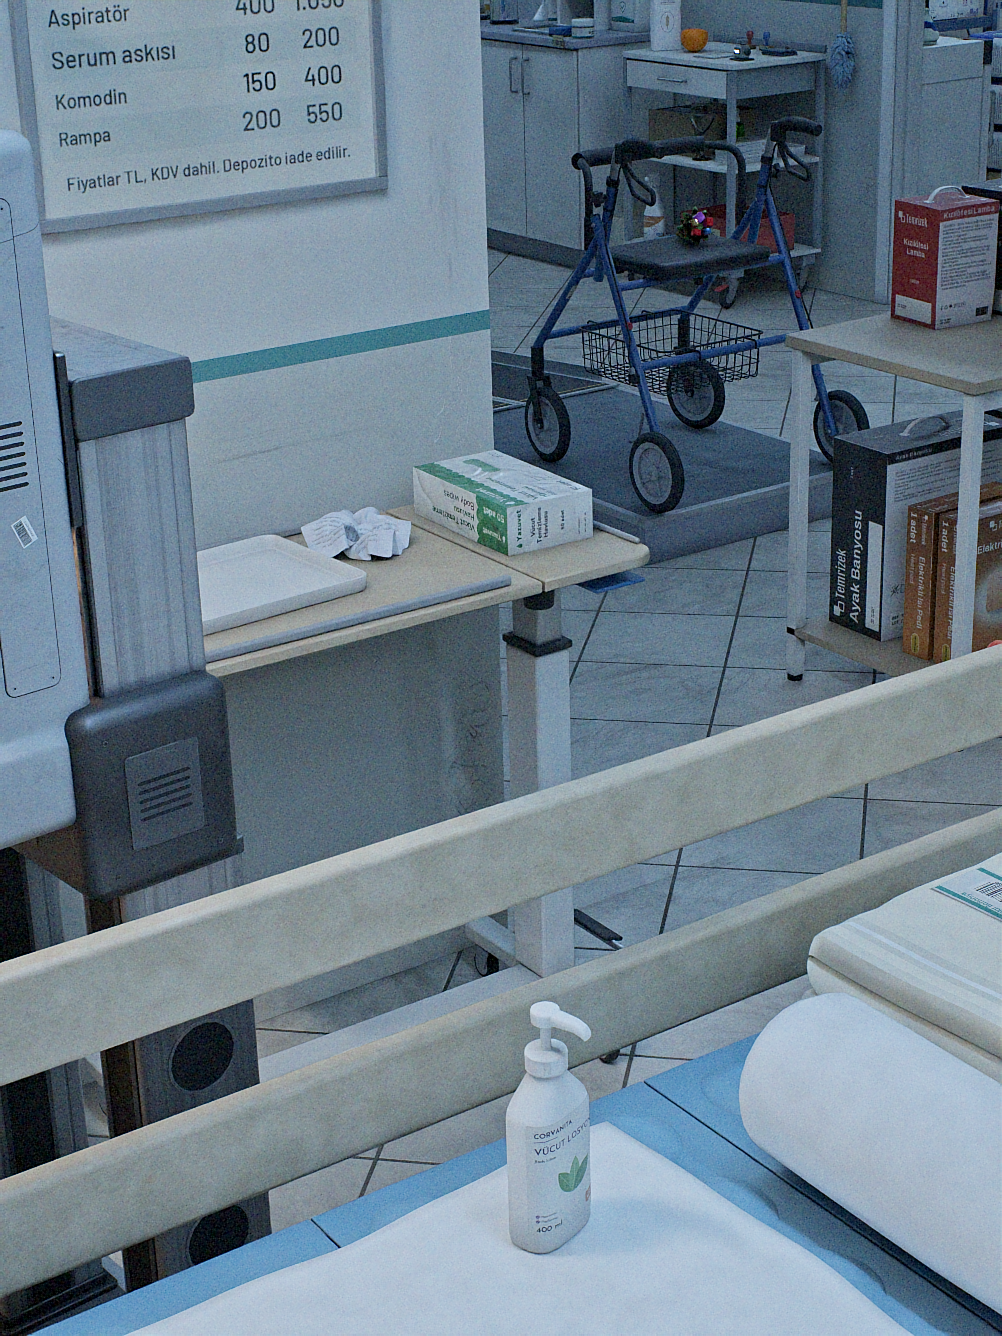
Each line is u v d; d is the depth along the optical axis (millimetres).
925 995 1849
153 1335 1651
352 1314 1667
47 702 1776
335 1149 1840
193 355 3059
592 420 6240
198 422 3093
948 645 4403
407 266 3214
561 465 5836
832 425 5690
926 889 2016
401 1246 1742
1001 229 4482
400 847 1793
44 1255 1703
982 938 1926
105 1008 1670
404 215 3186
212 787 1874
